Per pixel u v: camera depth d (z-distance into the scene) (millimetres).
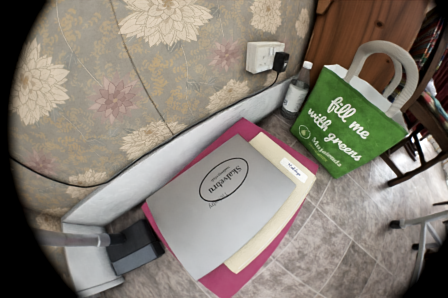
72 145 86
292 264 208
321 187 381
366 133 221
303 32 369
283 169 300
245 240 173
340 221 279
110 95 122
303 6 258
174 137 282
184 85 226
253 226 192
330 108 314
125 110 159
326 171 425
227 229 187
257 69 304
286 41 346
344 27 250
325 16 276
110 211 203
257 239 188
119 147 181
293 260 217
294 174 290
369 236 198
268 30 264
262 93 436
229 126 425
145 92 172
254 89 418
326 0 217
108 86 113
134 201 277
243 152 308
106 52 83
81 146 104
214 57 230
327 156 386
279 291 145
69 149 81
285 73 500
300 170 297
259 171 274
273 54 295
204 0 127
